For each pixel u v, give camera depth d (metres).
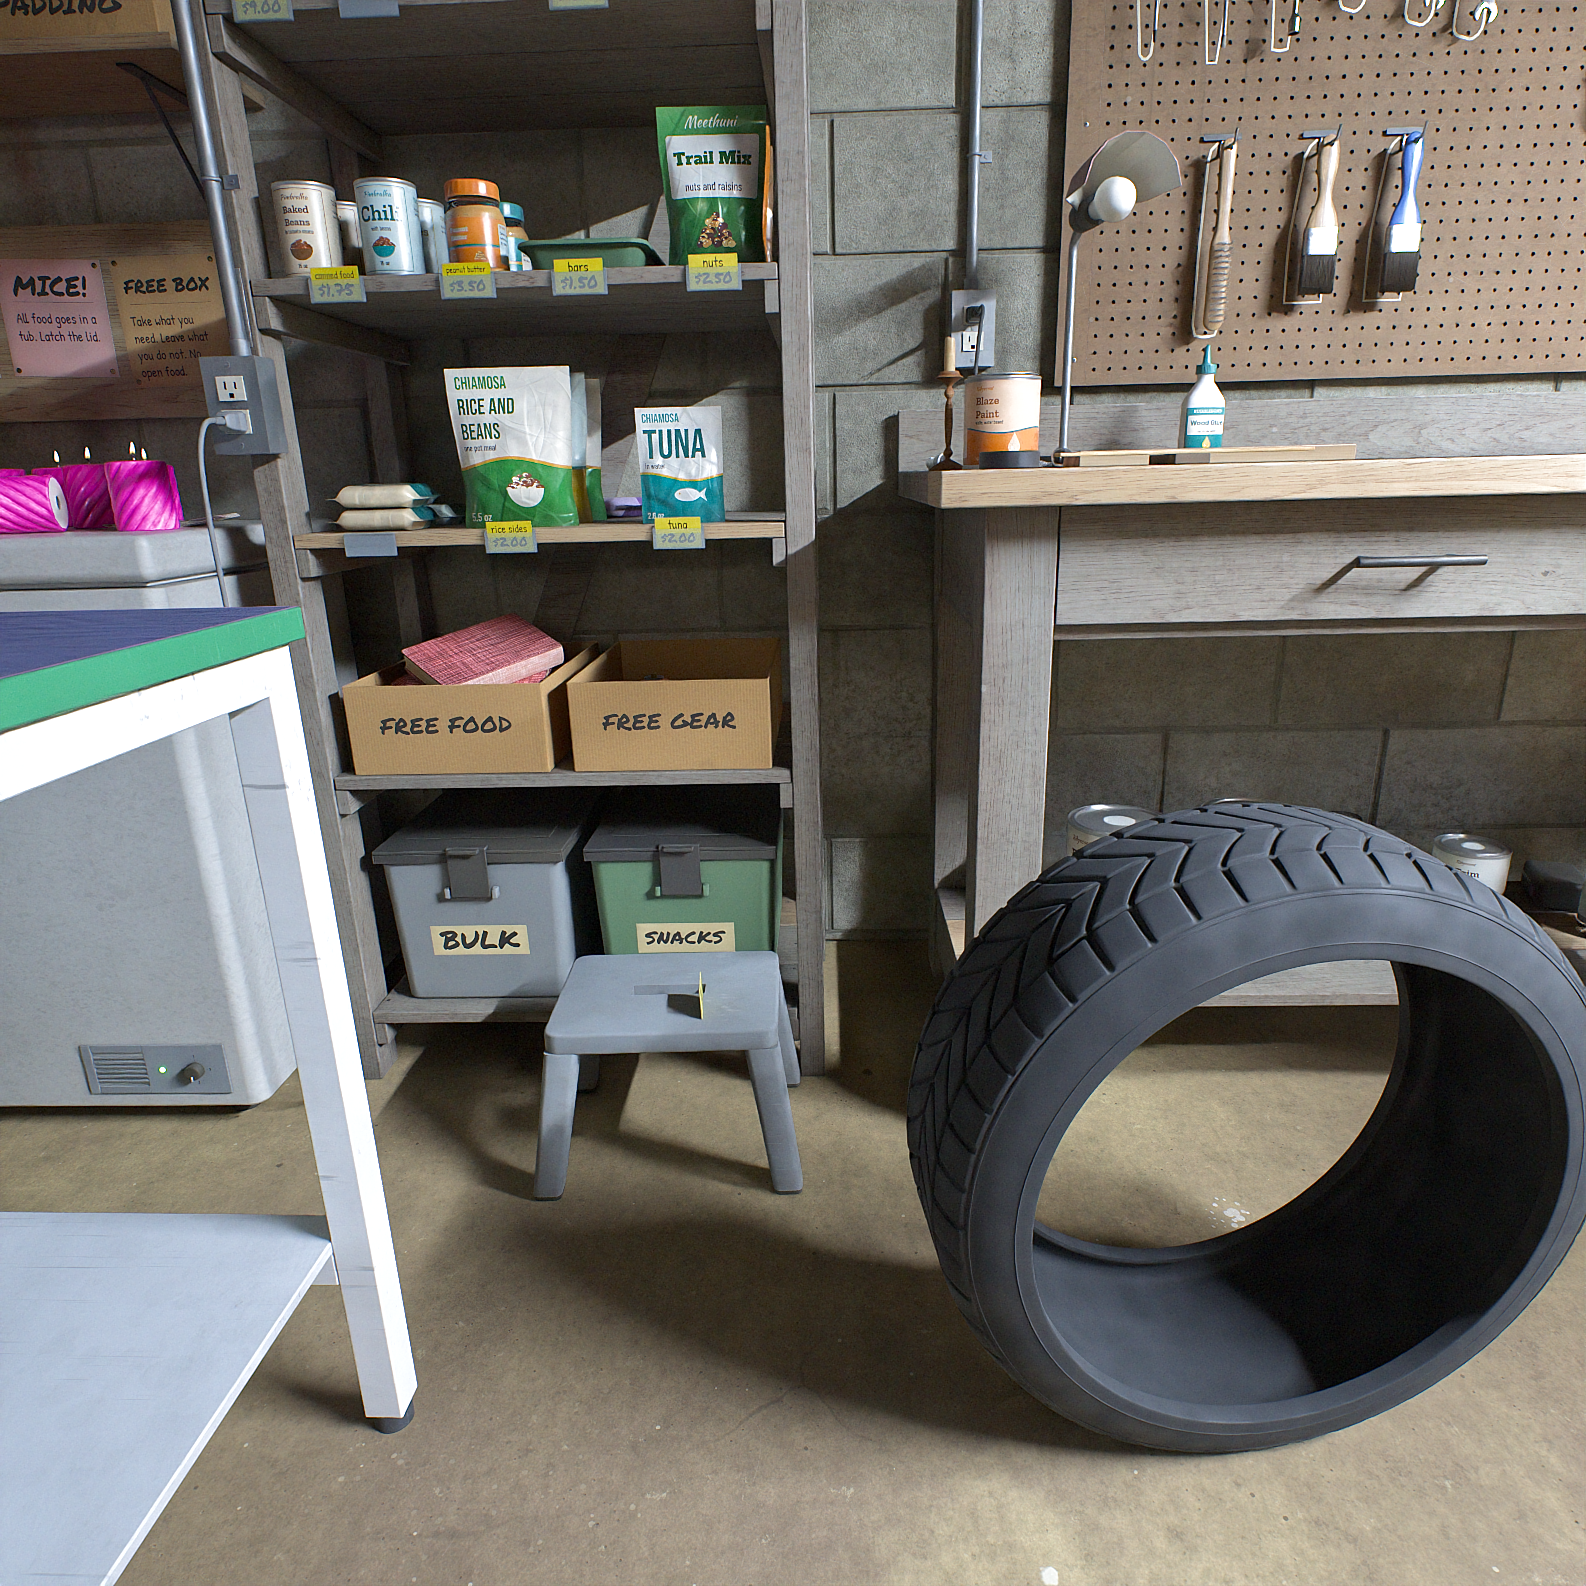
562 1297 1.184
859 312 1.712
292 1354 1.116
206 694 0.714
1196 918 0.782
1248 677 1.879
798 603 1.384
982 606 1.218
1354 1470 0.957
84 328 1.722
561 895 1.566
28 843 1.379
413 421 1.784
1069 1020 0.791
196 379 1.742
